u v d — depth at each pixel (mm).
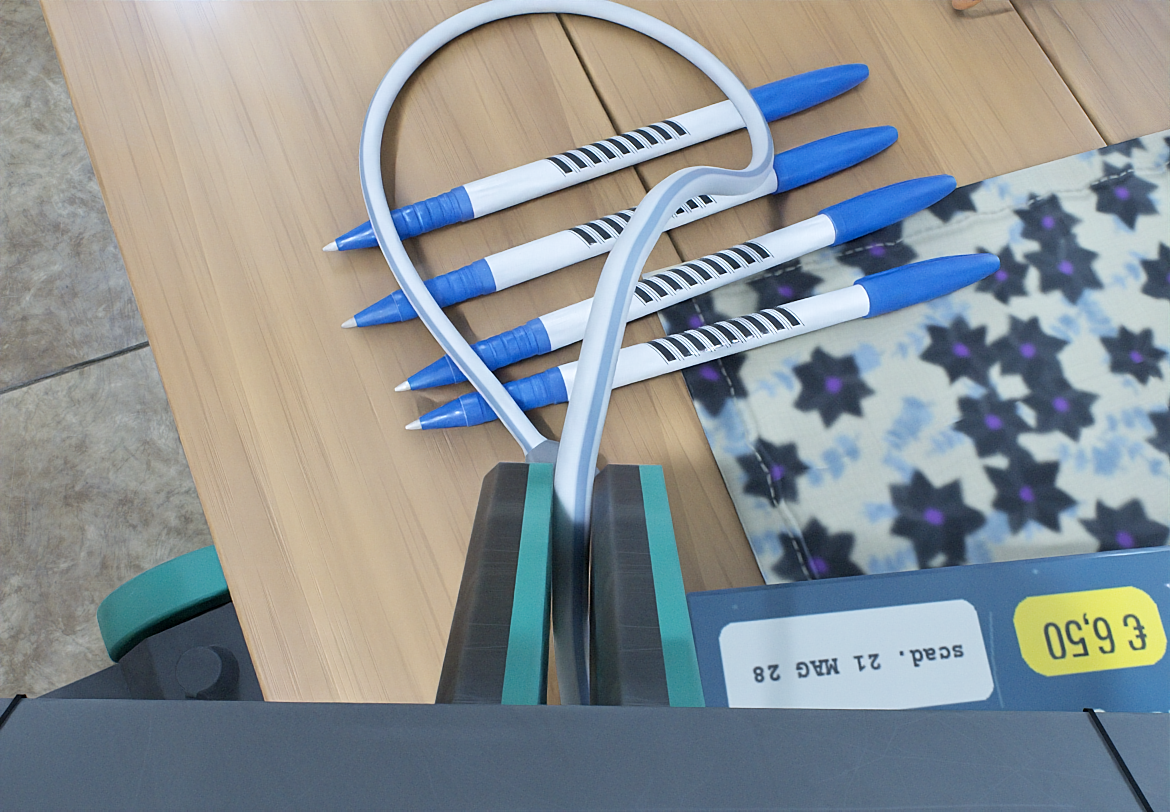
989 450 234
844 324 241
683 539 221
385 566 213
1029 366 242
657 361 225
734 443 229
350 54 256
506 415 213
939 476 230
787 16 273
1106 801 62
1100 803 62
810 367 237
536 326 225
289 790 61
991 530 227
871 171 258
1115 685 190
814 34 272
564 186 244
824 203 254
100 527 1072
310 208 240
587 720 66
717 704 182
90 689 859
